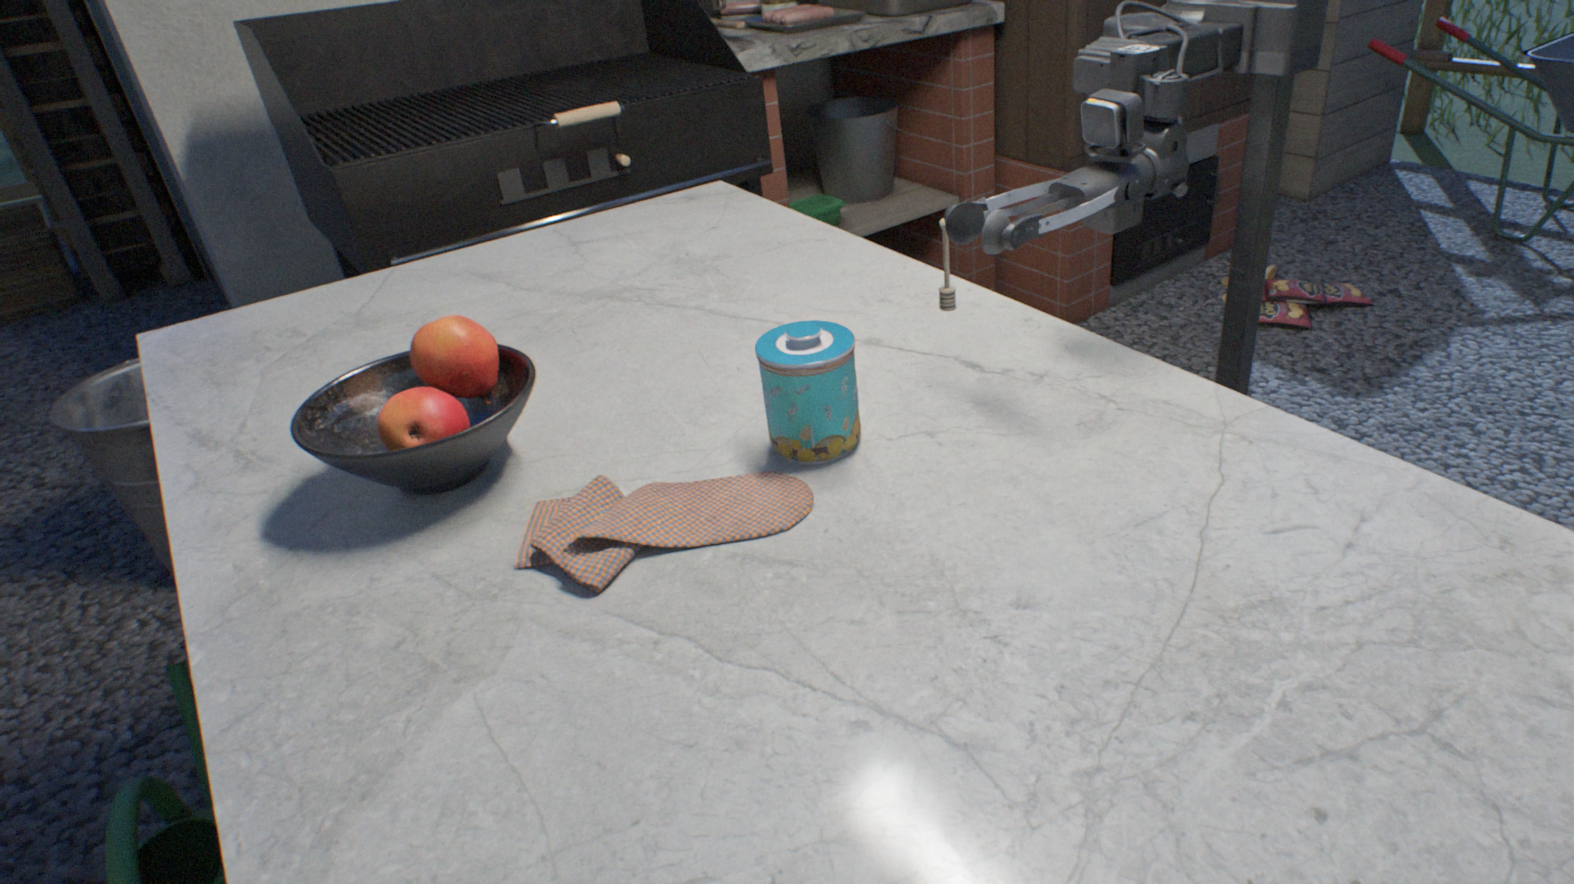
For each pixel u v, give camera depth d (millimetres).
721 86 1775
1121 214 933
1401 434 2146
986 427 871
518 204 1601
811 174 2855
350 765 568
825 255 1274
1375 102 3647
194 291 3344
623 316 1133
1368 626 626
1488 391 2289
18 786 1470
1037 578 687
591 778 552
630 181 1721
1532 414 2189
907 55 2562
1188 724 564
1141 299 2861
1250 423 853
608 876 497
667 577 709
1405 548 692
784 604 676
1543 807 502
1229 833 500
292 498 826
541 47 1986
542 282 1243
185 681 1271
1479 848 484
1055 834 505
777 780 545
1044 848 498
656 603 684
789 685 609
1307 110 3430
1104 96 888
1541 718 552
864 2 2279
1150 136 949
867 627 652
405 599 701
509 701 608
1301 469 787
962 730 570
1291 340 2578
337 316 1181
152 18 1793
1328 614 638
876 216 2487
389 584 717
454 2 1849
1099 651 620
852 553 723
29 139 2997
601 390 973
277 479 855
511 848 514
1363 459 794
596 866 502
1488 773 522
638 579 708
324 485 842
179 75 1849
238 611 697
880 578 696
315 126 1638
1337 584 663
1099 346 1001
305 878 503
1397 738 546
